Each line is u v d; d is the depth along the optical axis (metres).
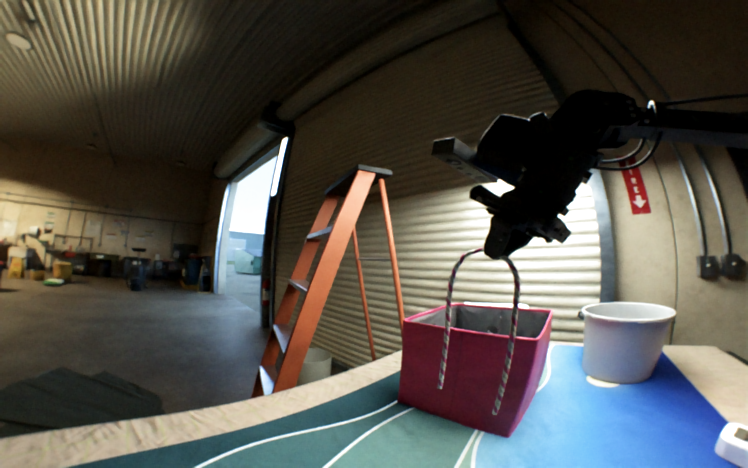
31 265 3.306
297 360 0.729
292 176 3.019
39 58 1.295
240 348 2.088
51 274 3.484
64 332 1.269
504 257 0.235
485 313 0.612
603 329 0.434
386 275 1.716
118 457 0.125
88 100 2.715
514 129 0.211
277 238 3.008
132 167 5.955
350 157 2.246
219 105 4.050
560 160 0.184
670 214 0.681
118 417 0.597
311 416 0.367
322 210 1.308
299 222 2.666
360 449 0.265
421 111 1.738
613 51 0.772
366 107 2.239
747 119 0.072
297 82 3.542
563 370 0.503
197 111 4.109
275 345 1.070
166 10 1.421
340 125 2.488
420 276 1.526
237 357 1.851
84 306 2.165
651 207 0.747
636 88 0.736
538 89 1.111
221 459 0.190
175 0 1.318
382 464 0.224
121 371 1.057
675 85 0.576
